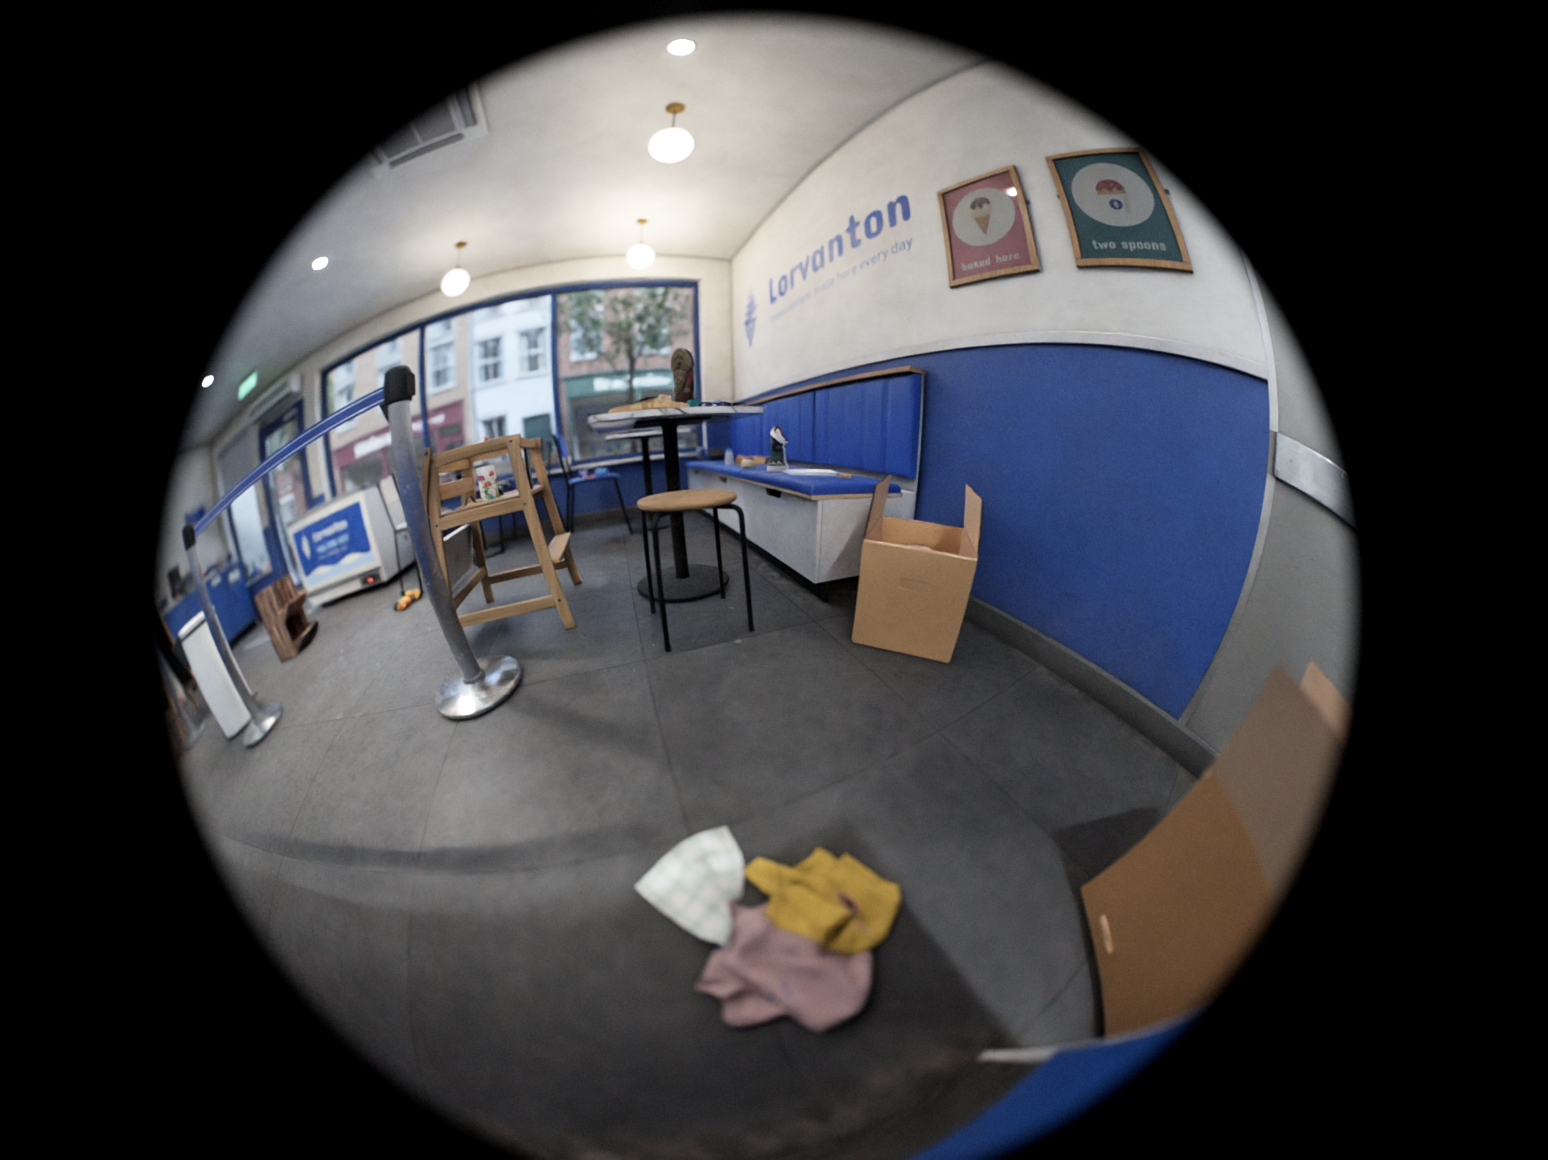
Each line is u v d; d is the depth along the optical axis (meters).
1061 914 0.289
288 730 0.452
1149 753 0.505
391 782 0.492
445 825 0.451
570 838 0.499
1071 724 0.673
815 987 0.280
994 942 0.295
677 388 1.211
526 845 0.466
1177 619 0.472
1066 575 0.802
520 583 1.646
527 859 0.441
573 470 2.684
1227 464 0.249
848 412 1.471
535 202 0.867
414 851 0.370
